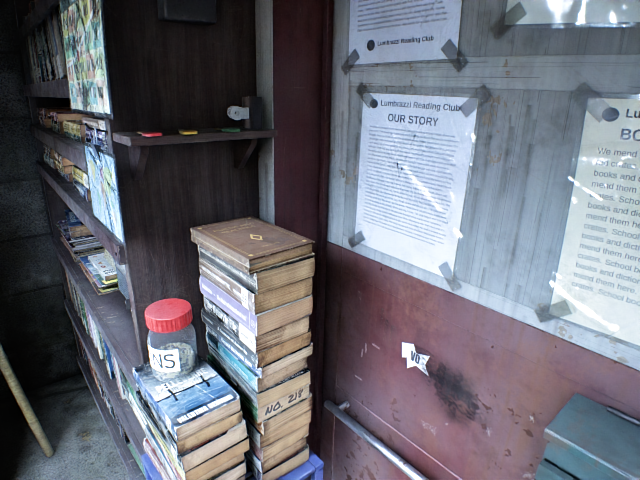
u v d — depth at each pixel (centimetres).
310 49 69.6
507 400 59.1
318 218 81.7
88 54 52.1
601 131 43.0
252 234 63.2
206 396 59.8
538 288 52.3
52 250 151.6
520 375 56.7
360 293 79.4
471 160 55.9
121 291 106.2
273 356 61.8
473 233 58.0
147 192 63.6
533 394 55.7
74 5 53.9
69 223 129.0
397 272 70.6
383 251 72.0
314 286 86.3
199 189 69.1
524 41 47.3
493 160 53.5
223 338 67.3
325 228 82.0
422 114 60.1
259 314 57.7
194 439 56.3
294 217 77.7
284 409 66.9
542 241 50.7
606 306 46.1
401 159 64.8
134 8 55.1
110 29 53.9
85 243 127.9
